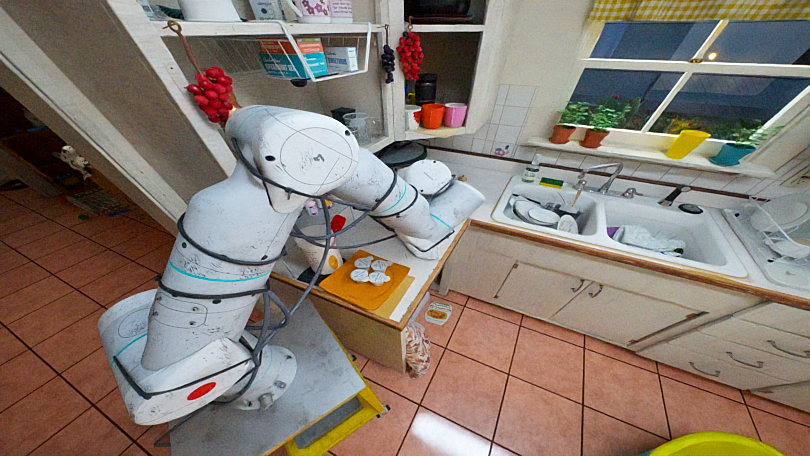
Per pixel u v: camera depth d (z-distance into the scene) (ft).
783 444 3.742
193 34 1.302
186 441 1.760
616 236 3.803
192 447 1.735
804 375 3.353
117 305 1.217
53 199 9.105
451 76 4.187
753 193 3.695
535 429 3.884
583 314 4.451
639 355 4.759
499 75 3.736
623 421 3.966
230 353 1.093
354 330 3.535
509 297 4.994
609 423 3.942
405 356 3.764
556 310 4.683
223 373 1.113
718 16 2.584
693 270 2.948
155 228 7.792
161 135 1.683
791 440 3.778
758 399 4.195
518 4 3.167
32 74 1.491
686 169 3.810
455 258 4.644
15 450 3.695
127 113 1.652
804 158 3.228
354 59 2.345
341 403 1.963
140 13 1.120
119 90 1.489
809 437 3.806
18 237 7.454
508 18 3.033
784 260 3.054
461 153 5.049
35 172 8.572
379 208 1.451
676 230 3.998
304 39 1.937
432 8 2.535
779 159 3.340
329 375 2.093
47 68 1.556
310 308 2.593
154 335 0.952
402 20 2.514
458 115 3.452
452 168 5.089
